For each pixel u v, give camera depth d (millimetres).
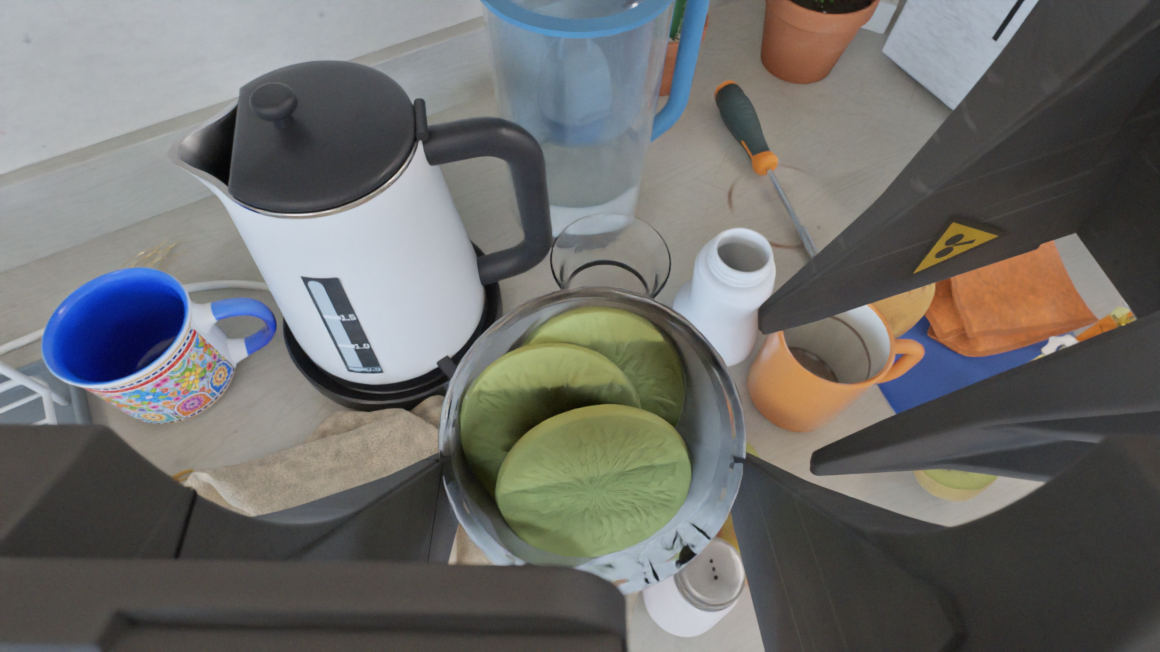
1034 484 487
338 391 491
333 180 336
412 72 618
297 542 78
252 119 356
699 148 655
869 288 153
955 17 624
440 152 378
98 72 495
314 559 81
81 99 504
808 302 152
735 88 653
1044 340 548
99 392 430
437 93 653
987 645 61
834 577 93
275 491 422
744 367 531
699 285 460
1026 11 567
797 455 494
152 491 53
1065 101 109
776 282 574
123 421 498
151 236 586
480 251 557
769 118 678
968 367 534
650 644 427
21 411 496
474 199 615
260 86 339
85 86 498
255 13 520
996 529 59
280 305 434
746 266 493
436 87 646
